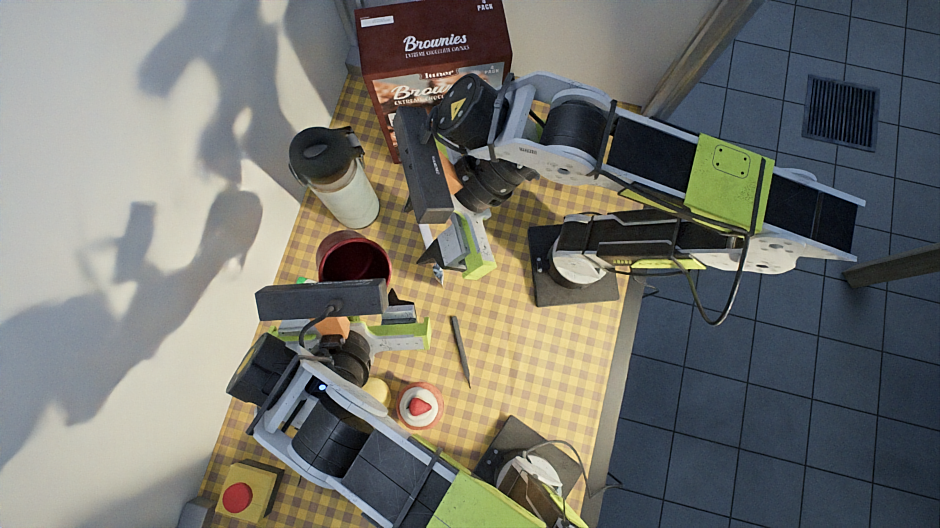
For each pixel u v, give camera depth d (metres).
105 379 0.509
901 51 1.743
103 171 0.439
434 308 0.837
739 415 1.487
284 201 0.808
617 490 1.444
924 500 1.435
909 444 1.467
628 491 1.444
